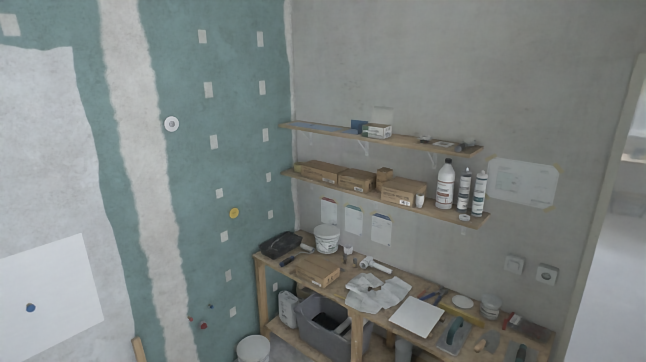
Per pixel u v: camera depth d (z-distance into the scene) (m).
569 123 1.502
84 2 1.467
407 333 1.754
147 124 1.764
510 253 1.805
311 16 2.235
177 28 1.778
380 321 1.836
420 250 2.154
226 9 1.960
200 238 2.145
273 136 2.423
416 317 1.824
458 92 1.767
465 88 1.740
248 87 2.181
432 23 1.763
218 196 2.181
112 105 1.627
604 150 1.448
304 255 2.454
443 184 1.823
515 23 1.536
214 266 2.271
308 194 2.679
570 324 1.694
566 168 1.551
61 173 1.531
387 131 1.947
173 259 2.034
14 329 1.519
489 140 1.730
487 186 1.793
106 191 1.684
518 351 1.530
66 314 1.663
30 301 1.542
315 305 2.636
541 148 1.594
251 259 2.509
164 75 1.778
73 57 1.477
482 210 1.776
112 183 1.697
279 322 2.686
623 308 3.063
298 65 2.411
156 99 1.772
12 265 1.467
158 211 1.904
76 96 1.514
